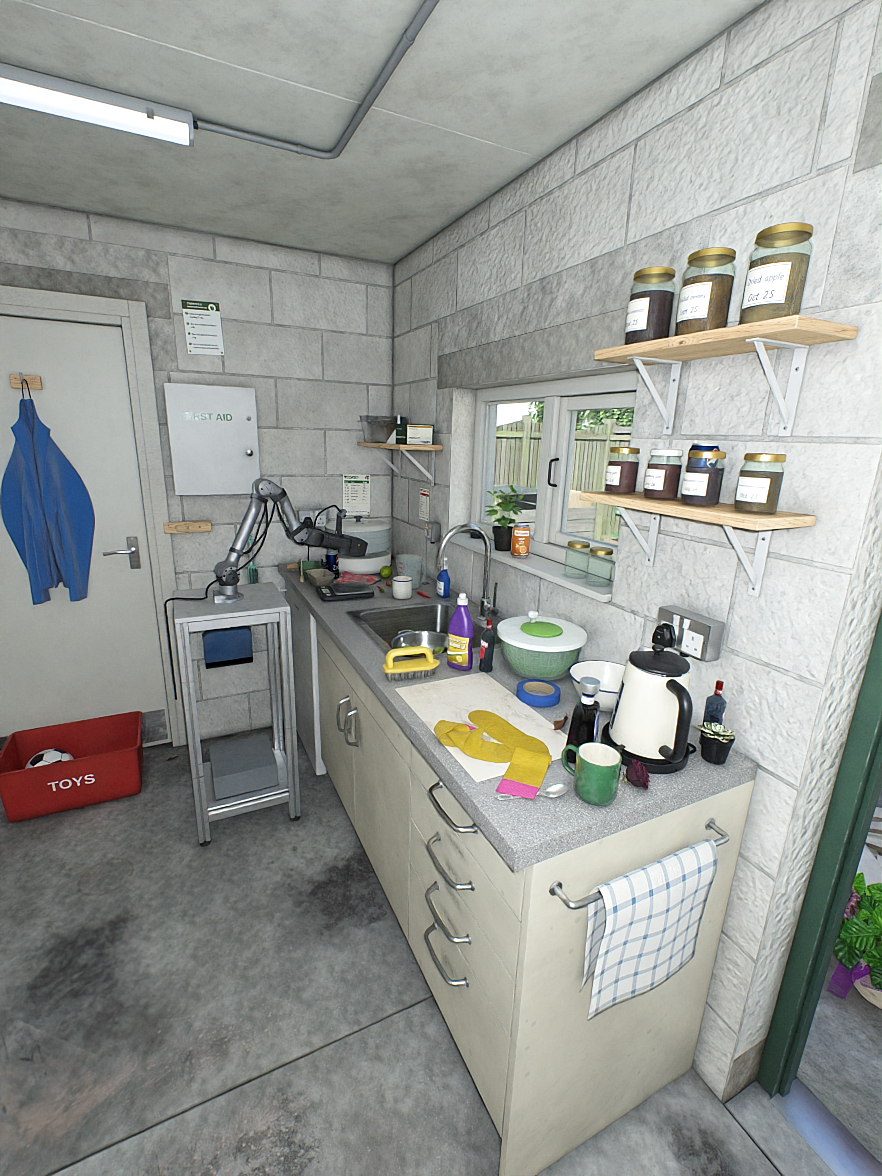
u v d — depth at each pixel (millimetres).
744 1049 1295
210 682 2743
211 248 2270
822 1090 1358
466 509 2369
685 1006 1290
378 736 1620
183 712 2706
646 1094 1321
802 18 941
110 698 2582
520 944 975
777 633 1086
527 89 1263
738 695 1177
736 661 1173
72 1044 1411
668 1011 1259
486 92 1278
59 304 2090
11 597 2305
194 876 1950
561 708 1354
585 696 1099
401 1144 1231
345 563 2513
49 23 1098
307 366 2556
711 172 1117
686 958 1091
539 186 1601
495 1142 1239
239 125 1447
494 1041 1109
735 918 1238
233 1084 1335
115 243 2128
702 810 1097
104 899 1845
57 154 1631
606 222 1383
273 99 1329
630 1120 1286
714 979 1307
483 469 2287
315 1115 1278
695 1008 1317
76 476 2289
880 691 1042
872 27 855
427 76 1227
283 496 2069
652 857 1062
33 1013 1482
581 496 1317
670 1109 1309
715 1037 1321
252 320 2406
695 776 1095
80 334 2178
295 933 1740
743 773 1130
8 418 2147
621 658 1484
